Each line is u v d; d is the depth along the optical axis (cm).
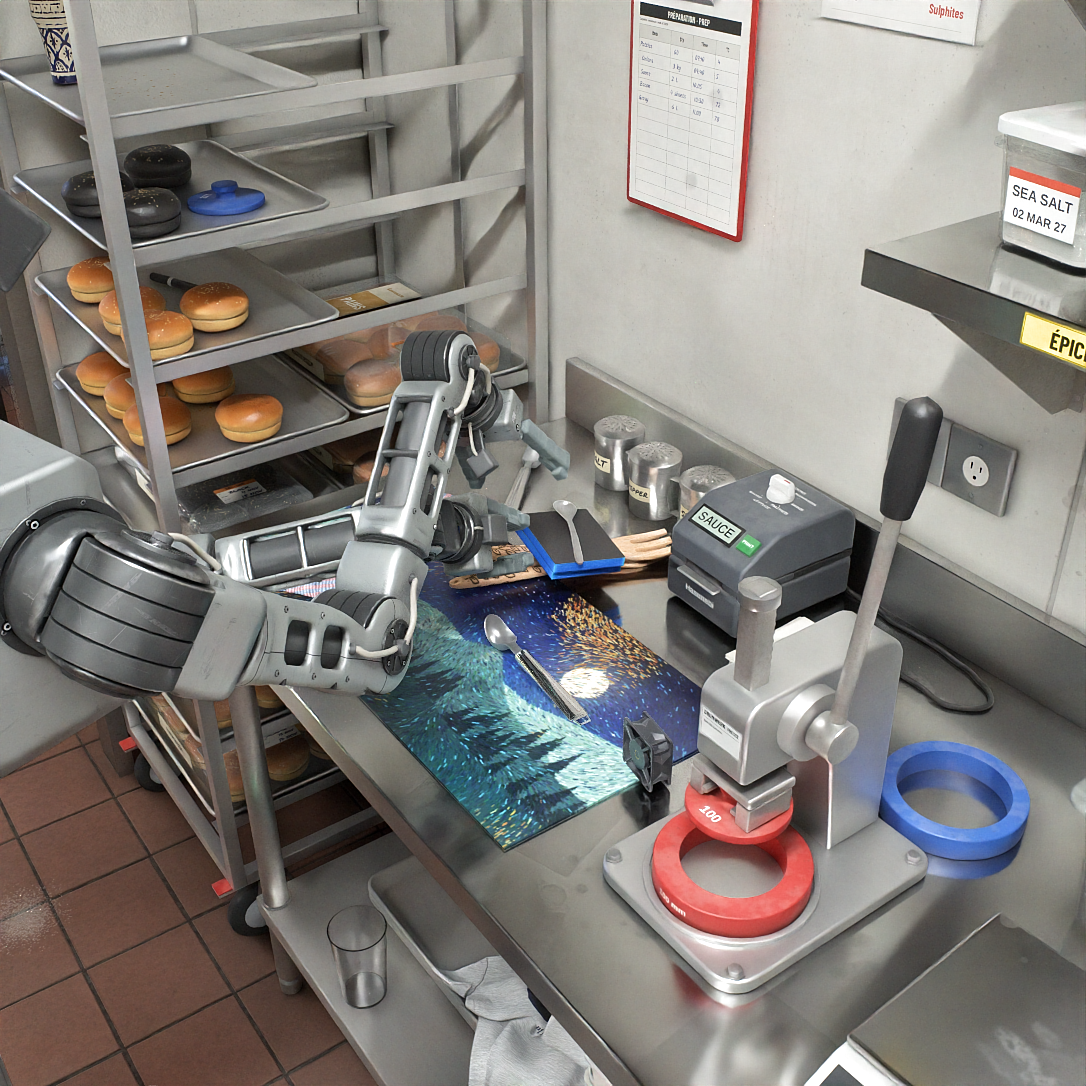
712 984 111.1
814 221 152.8
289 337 182.3
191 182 196.7
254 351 180.0
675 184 167.1
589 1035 107.9
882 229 144.6
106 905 237.1
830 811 119.8
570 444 198.9
